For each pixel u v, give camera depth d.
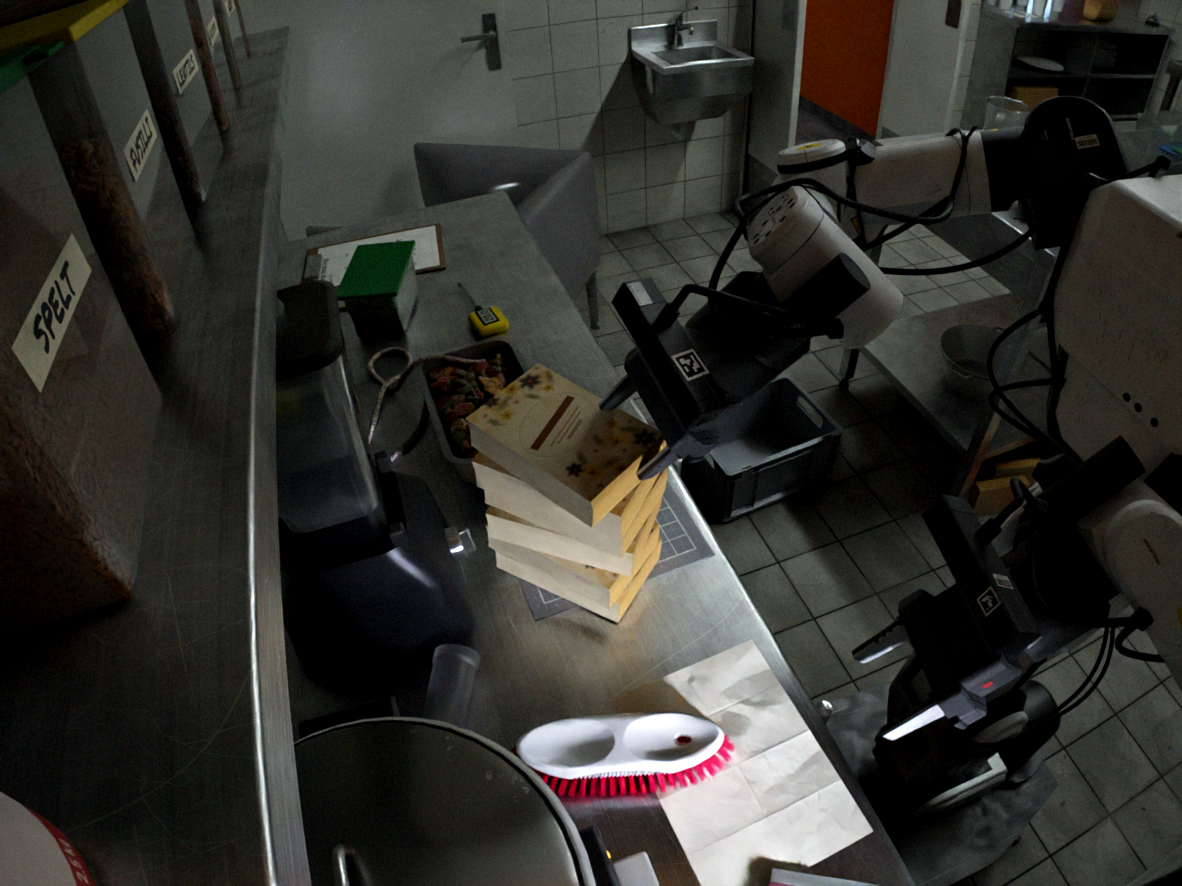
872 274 0.535
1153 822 1.340
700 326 0.597
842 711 1.479
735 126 3.183
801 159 0.715
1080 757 1.485
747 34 2.885
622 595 0.818
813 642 1.791
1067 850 1.335
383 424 1.117
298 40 2.144
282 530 0.773
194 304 0.461
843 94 4.138
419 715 0.769
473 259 1.469
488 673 0.803
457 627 0.797
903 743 1.216
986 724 0.928
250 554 0.303
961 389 2.058
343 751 0.514
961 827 1.268
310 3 2.076
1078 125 0.600
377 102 2.389
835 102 4.243
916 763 1.186
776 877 0.615
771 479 2.057
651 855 0.650
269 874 0.206
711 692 0.771
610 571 0.794
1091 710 1.566
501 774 0.500
